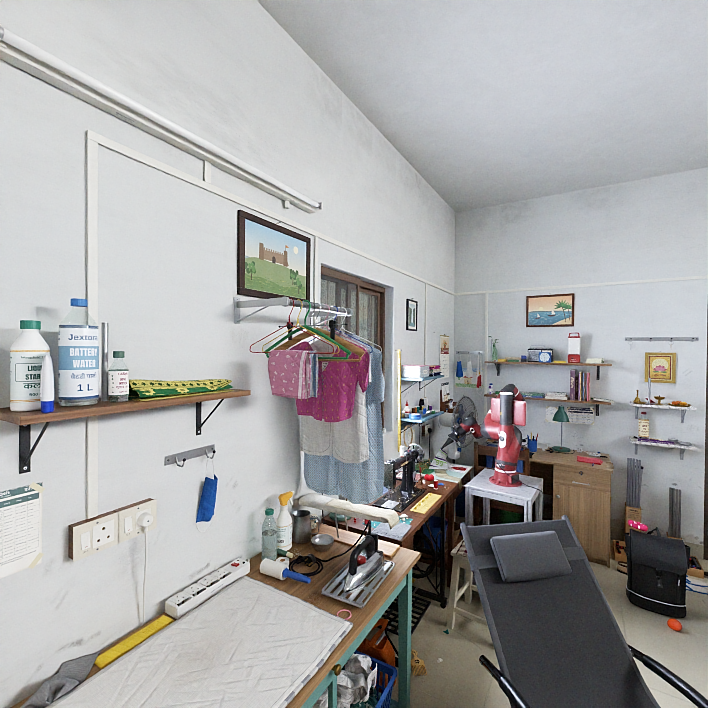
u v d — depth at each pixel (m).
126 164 1.160
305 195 1.898
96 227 1.081
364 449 1.607
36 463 0.979
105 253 1.113
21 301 0.949
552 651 1.490
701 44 1.820
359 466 1.705
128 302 1.170
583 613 1.593
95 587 1.101
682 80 2.061
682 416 3.104
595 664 1.480
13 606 0.943
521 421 2.539
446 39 1.799
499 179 3.265
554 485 3.090
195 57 1.359
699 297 3.049
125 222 1.160
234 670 1.013
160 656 1.057
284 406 1.783
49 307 0.998
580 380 3.298
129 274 1.172
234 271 1.521
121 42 1.144
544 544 1.696
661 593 2.384
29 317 0.963
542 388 3.632
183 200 1.325
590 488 2.963
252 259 1.588
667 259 3.150
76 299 0.947
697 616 2.391
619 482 3.327
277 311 1.735
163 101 1.259
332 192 2.098
